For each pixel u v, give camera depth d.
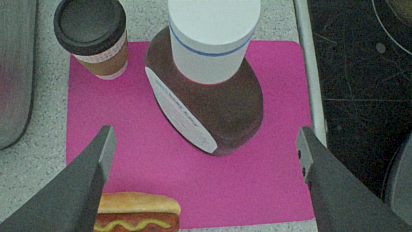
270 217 0.358
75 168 0.129
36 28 0.376
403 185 0.369
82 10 0.273
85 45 0.266
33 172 0.351
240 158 0.368
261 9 0.411
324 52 0.400
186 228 0.349
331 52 0.401
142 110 0.371
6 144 0.335
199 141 0.295
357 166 0.375
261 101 0.238
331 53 0.401
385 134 0.385
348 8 0.417
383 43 0.411
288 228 0.360
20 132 0.341
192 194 0.357
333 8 0.415
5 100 0.296
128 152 0.361
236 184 0.362
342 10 0.415
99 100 0.370
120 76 0.377
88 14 0.273
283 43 0.400
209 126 0.230
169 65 0.212
